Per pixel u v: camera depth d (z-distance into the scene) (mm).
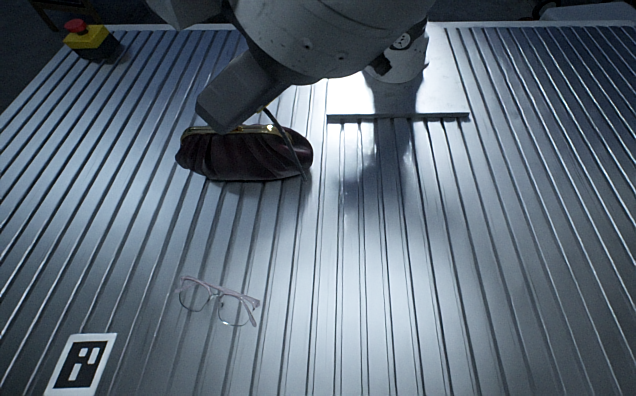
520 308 382
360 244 440
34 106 584
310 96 605
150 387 335
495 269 410
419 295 390
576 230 442
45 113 573
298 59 116
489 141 537
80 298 387
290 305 393
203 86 618
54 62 661
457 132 549
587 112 579
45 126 554
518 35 725
